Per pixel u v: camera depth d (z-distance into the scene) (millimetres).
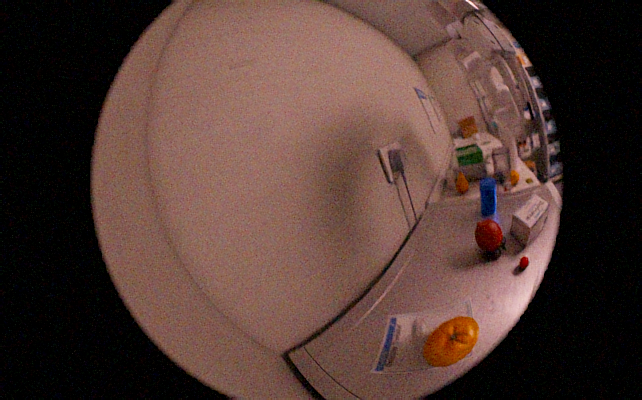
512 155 274
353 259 265
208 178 156
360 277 268
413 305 153
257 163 198
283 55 246
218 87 168
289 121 235
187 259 117
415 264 240
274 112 222
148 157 97
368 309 189
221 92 172
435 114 1027
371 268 289
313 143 255
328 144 273
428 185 542
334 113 295
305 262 213
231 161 177
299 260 208
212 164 161
